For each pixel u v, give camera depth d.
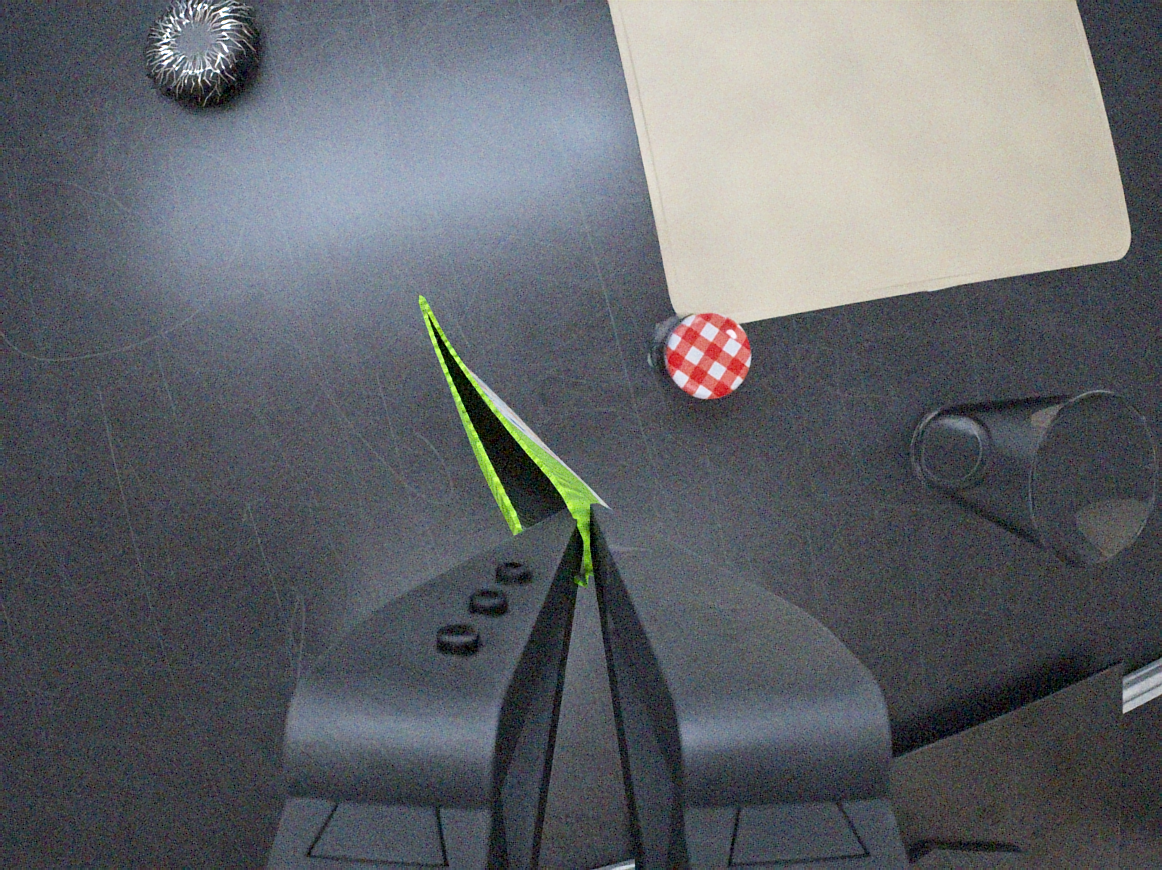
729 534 0.500
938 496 0.516
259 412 0.458
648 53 0.465
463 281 0.466
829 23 0.476
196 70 0.403
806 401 0.498
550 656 0.119
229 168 0.442
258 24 0.435
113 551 0.454
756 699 0.071
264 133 0.443
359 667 0.076
